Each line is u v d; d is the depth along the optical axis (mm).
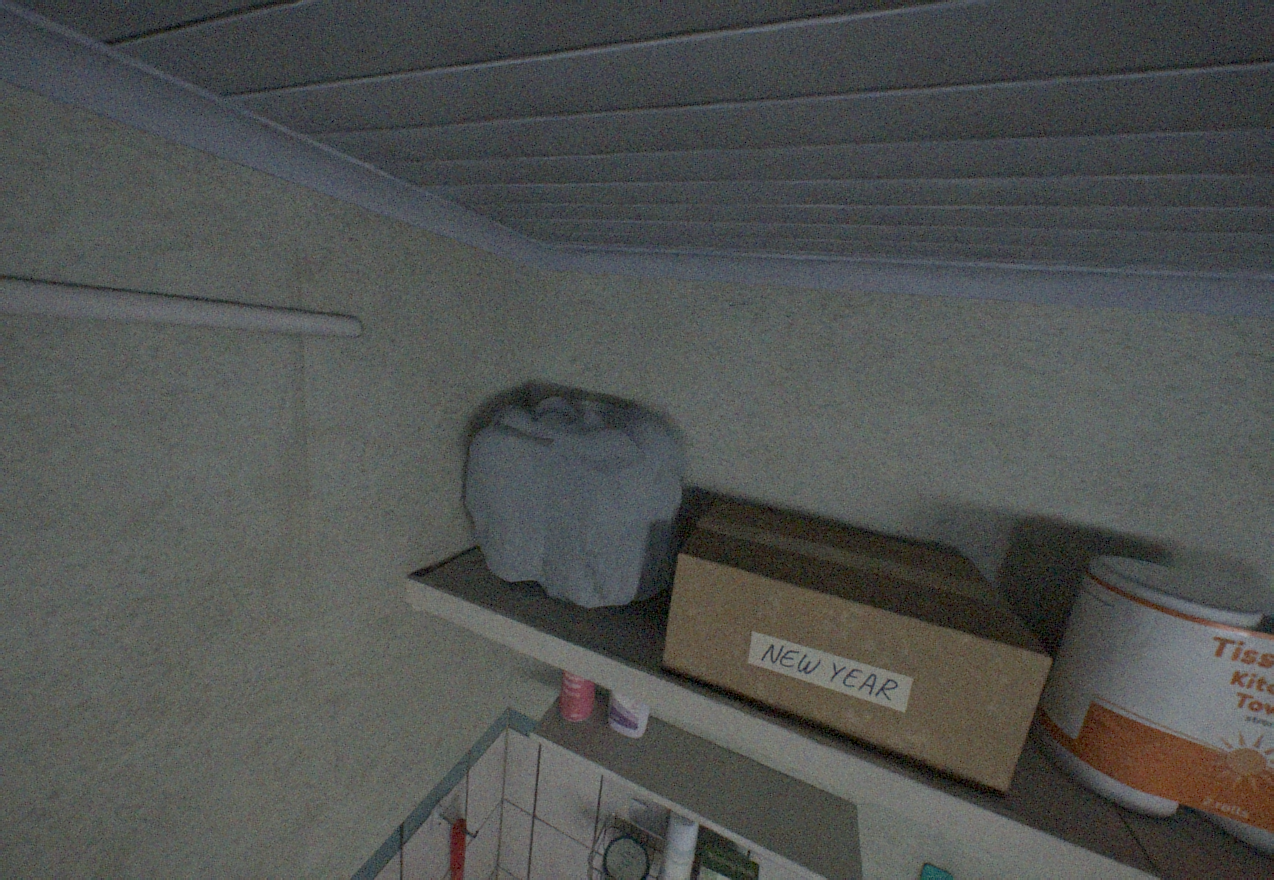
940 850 695
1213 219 344
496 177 453
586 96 281
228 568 444
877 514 661
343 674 588
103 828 391
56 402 324
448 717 809
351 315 511
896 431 636
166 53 293
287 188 431
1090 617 456
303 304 463
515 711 996
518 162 405
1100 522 565
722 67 236
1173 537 540
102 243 330
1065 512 577
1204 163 270
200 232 379
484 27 229
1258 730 393
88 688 366
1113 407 544
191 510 408
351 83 302
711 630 511
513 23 223
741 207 451
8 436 307
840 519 681
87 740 371
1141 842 404
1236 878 383
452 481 710
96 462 348
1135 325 527
